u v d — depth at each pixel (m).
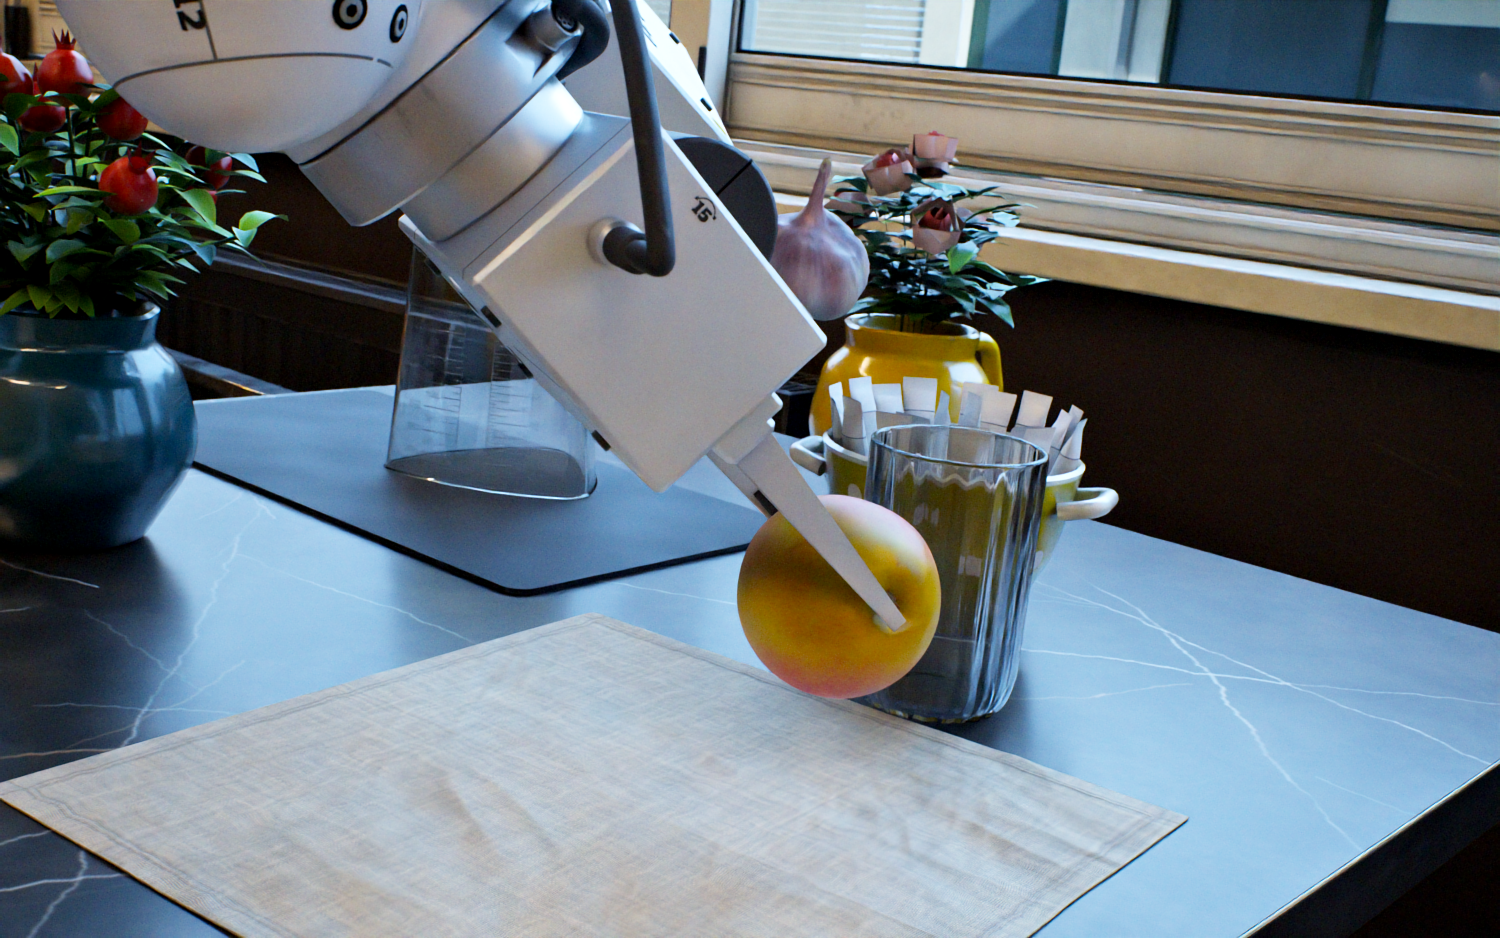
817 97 1.579
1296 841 0.534
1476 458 1.145
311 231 1.916
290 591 0.680
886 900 0.465
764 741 0.570
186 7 0.324
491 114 0.387
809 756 0.561
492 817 0.492
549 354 0.375
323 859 0.457
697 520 0.841
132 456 0.683
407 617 0.663
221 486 0.828
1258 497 1.247
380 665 0.608
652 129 0.338
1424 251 1.206
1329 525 1.216
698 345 0.386
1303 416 1.217
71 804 0.475
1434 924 1.207
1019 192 1.400
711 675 0.629
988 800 0.540
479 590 0.705
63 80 0.670
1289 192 1.309
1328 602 0.815
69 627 0.616
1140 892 0.487
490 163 0.402
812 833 0.503
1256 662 0.711
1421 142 1.240
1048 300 1.335
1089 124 1.408
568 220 0.369
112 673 0.576
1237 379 1.245
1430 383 1.158
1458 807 0.595
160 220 0.719
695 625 0.688
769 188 0.418
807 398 1.364
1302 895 0.496
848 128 1.561
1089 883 0.488
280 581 0.692
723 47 1.620
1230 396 1.250
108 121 0.656
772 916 0.450
